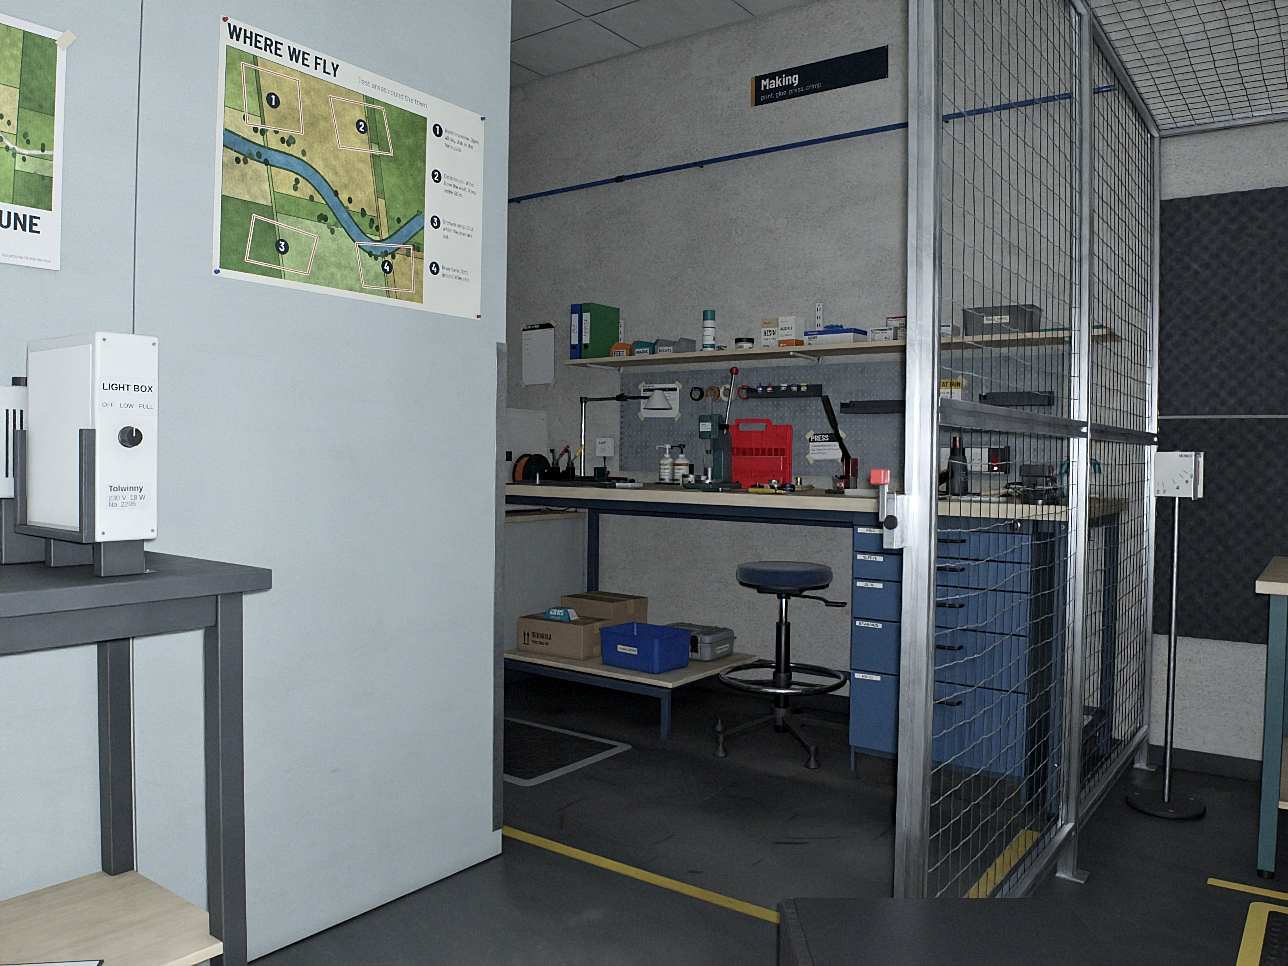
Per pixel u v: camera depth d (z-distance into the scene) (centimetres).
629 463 452.0
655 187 445.6
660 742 349.6
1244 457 306.8
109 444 128.0
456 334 232.6
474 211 236.2
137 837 172.2
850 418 387.3
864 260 386.1
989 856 249.4
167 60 173.6
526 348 492.3
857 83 386.6
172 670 177.4
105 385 127.4
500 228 243.6
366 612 213.0
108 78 165.2
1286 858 245.1
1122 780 309.0
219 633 139.8
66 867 162.1
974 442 358.3
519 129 495.4
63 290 160.5
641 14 412.6
